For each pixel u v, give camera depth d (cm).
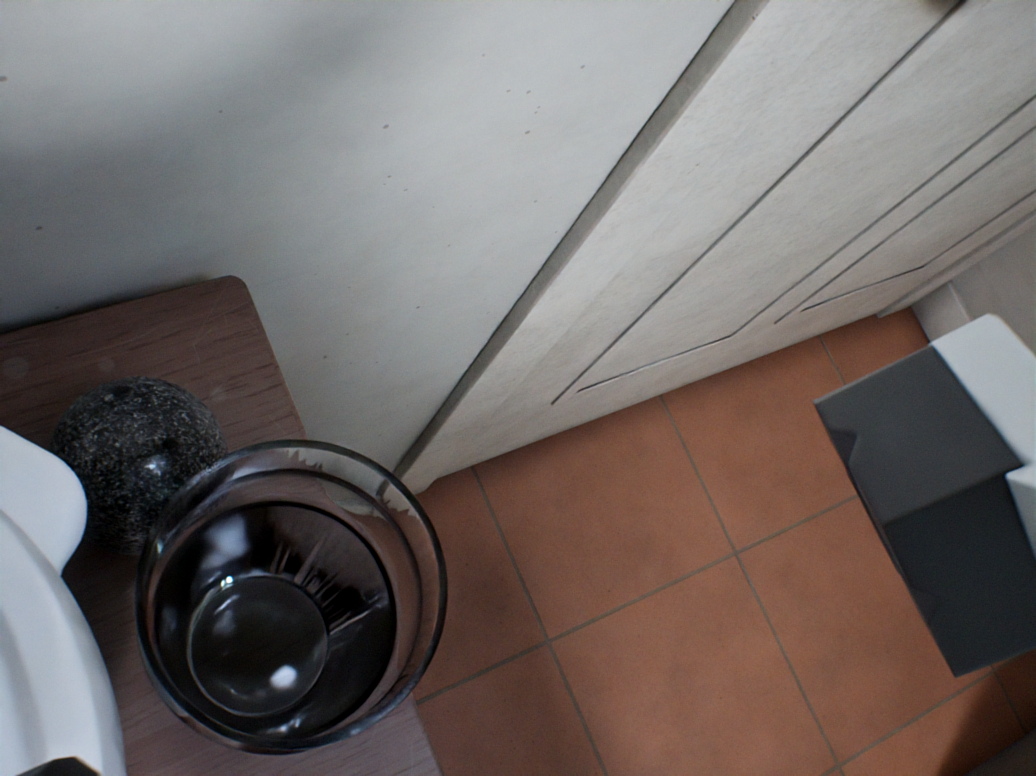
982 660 7.4
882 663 141.9
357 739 41.5
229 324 45.6
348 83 38.8
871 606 144.4
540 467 135.9
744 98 52.7
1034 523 6.5
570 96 47.7
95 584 40.4
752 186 70.3
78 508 28.1
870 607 144.3
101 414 36.1
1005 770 134.8
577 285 71.8
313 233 49.8
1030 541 6.7
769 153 65.2
